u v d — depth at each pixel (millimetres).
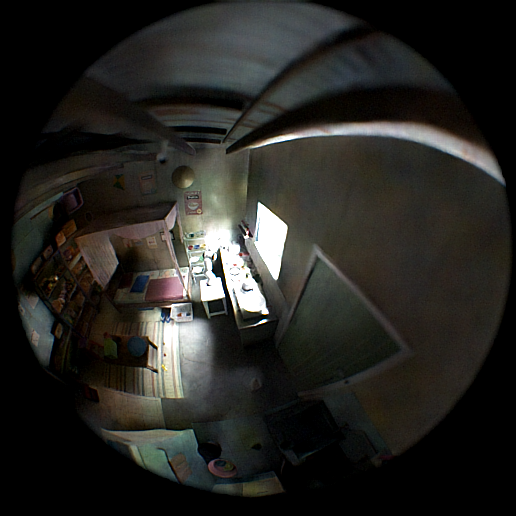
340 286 849
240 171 2492
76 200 709
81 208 1450
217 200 2652
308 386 1206
